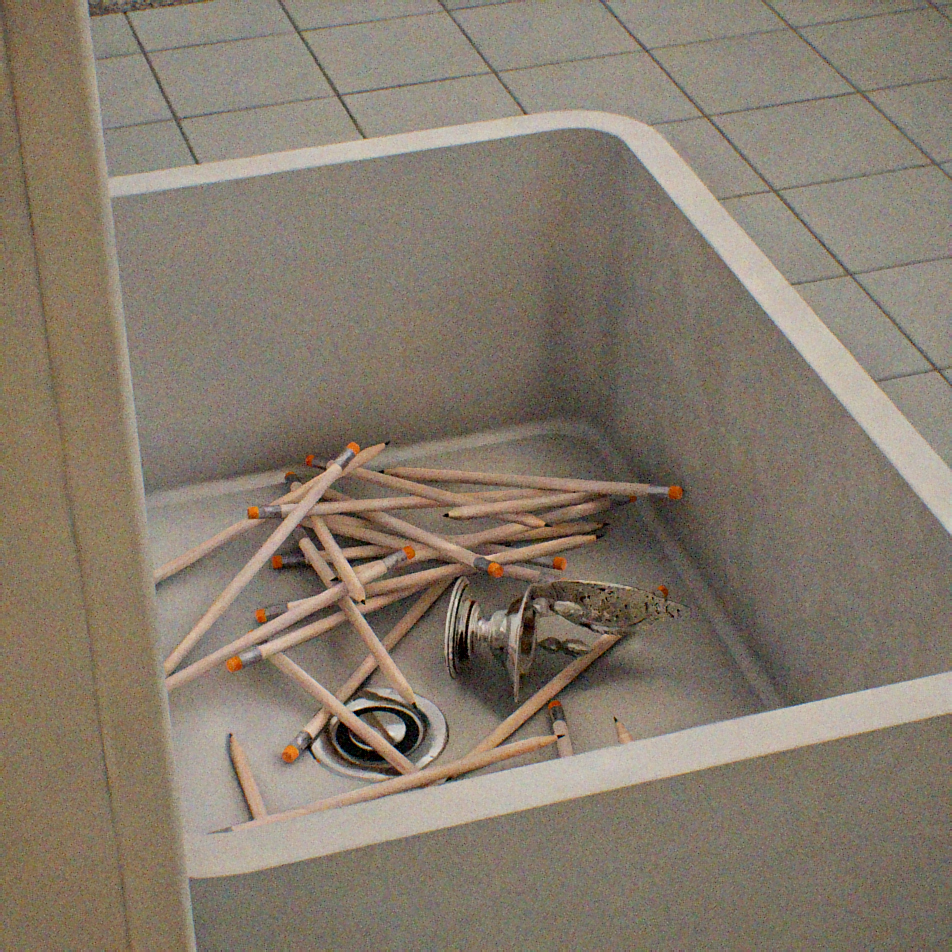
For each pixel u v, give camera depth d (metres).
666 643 1.222
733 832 0.886
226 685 1.199
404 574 1.275
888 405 1.058
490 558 1.223
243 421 1.329
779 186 2.007
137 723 0.470
